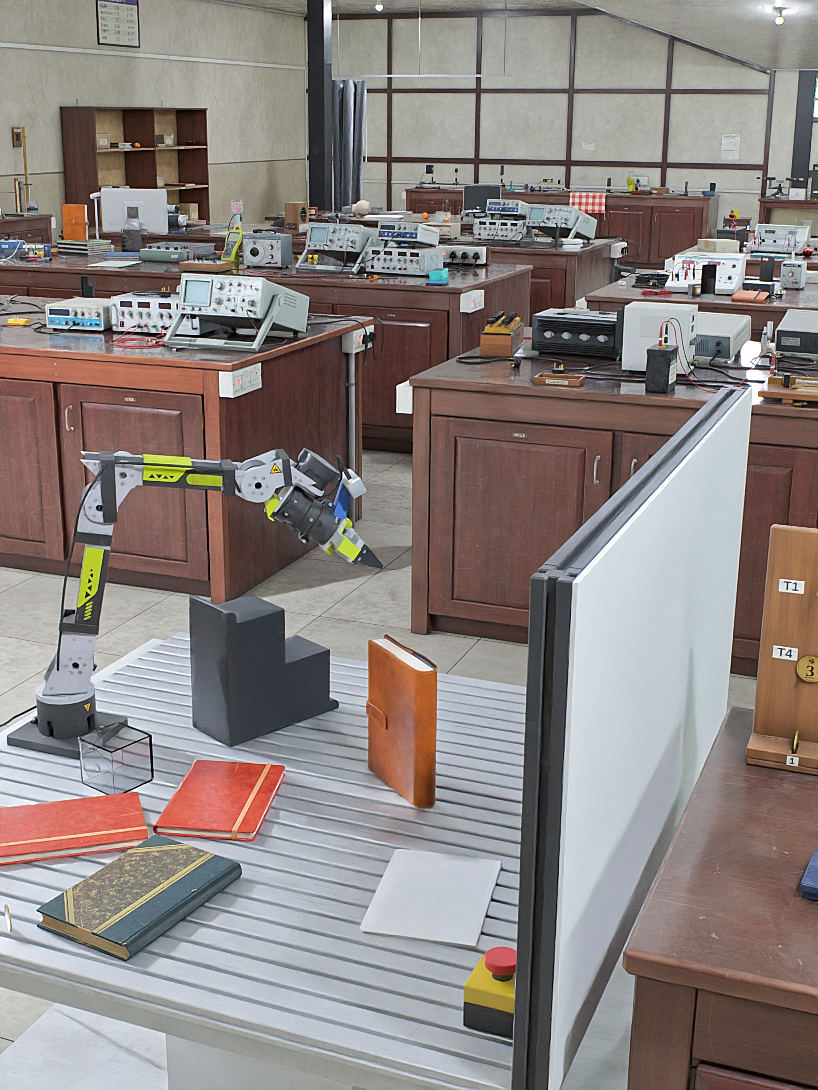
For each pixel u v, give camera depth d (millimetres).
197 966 1670
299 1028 1546
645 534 1523
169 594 5165
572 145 17195
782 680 1750
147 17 14639
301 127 18292
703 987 1334
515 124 17384
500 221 9625
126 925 1696
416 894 1810
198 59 15663
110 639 4716
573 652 1282
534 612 1285
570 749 1311
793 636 1729
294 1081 2020
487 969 1540
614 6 14131
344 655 4593
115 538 5143
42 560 5382
